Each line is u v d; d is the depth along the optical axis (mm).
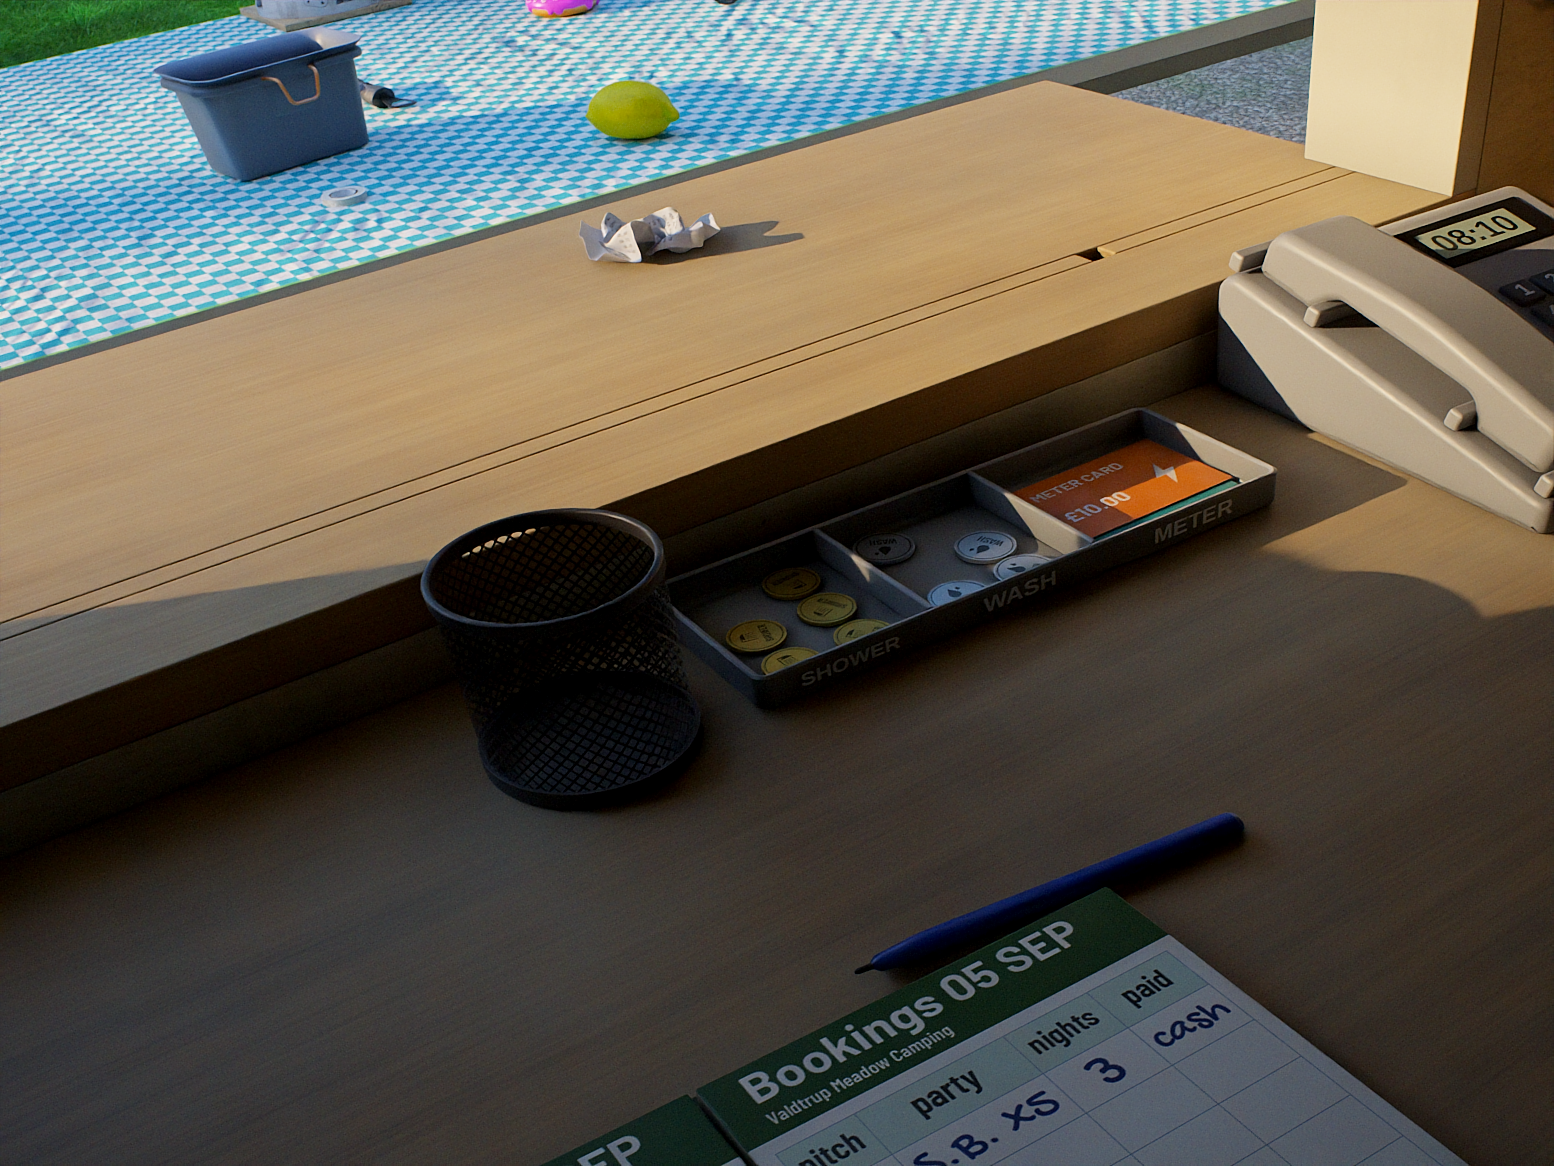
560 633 542
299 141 1877
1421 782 567
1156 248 845
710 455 701
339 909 566
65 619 640
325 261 1619
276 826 608
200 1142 486
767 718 634
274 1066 509
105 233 1764
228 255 1663
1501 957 497
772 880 558
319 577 648
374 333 851
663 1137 456
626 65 2126
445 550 586
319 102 1868
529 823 595
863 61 2034
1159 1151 436
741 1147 452
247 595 642
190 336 873
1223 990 481
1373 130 887
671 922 546
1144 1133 441
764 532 729
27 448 776
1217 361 816
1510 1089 456
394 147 1921
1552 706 594
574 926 549
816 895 550
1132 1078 457
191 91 1776
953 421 756
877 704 635
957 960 502
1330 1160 428
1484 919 510
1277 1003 491
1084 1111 449
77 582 663
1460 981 490
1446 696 605
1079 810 572
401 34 2399
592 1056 500
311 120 1873
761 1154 448
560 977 529
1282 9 2086
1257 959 506
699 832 582
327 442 748
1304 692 615
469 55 2253
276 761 641
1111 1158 435
